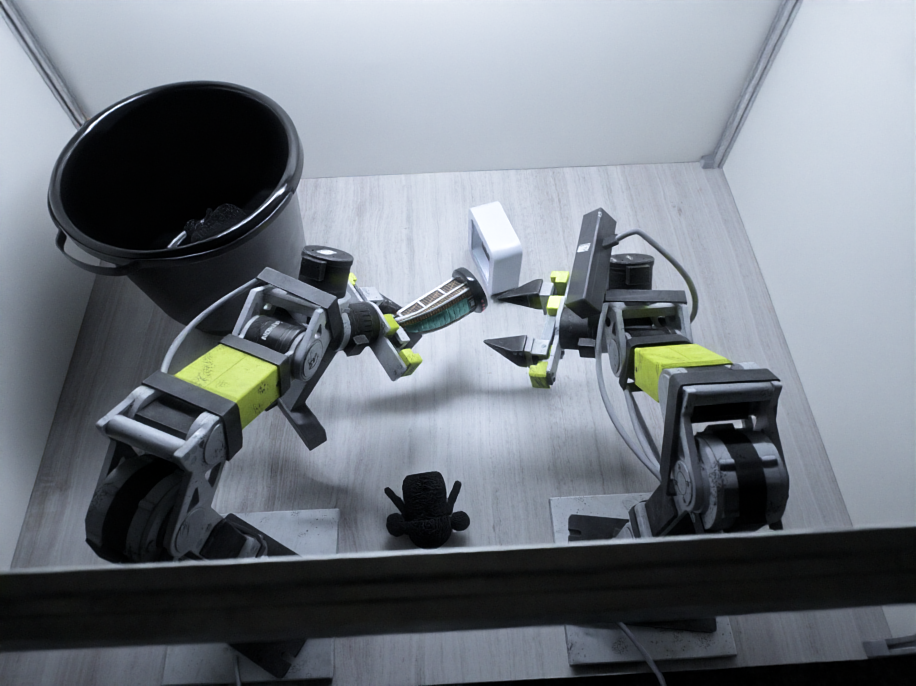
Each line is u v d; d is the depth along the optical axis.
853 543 0.175
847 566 0.177
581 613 0.167
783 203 0.962
